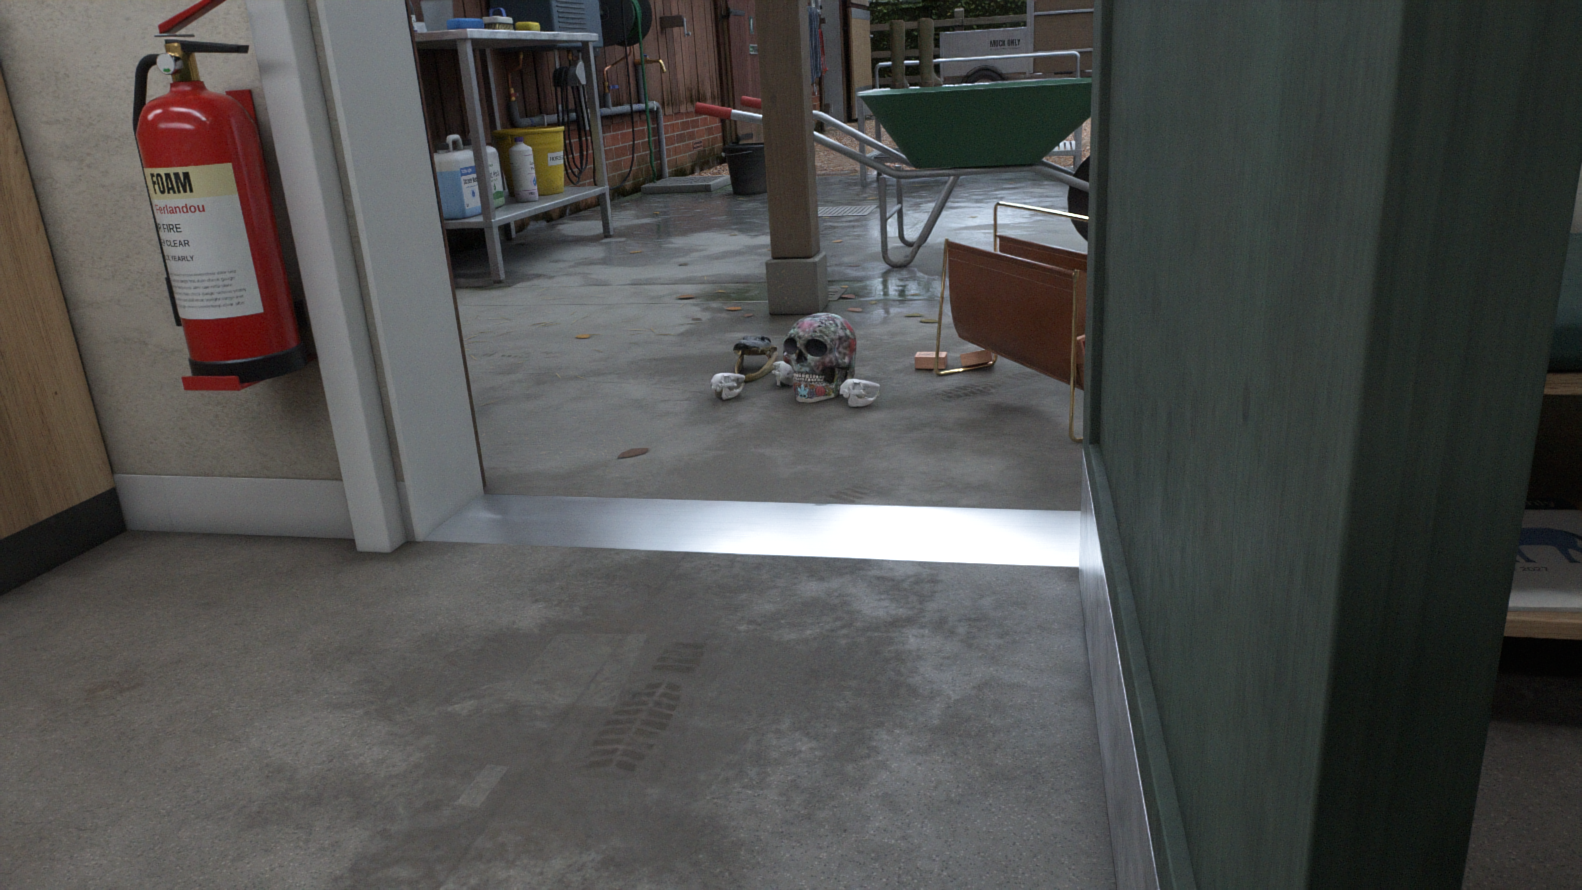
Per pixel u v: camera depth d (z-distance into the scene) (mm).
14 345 1651
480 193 3872
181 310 1505
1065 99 3469
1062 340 2007
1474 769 311
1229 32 517
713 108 3694
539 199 4499
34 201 1679
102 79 1598
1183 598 648
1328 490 309
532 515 1809
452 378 1819
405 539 1741
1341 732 315
